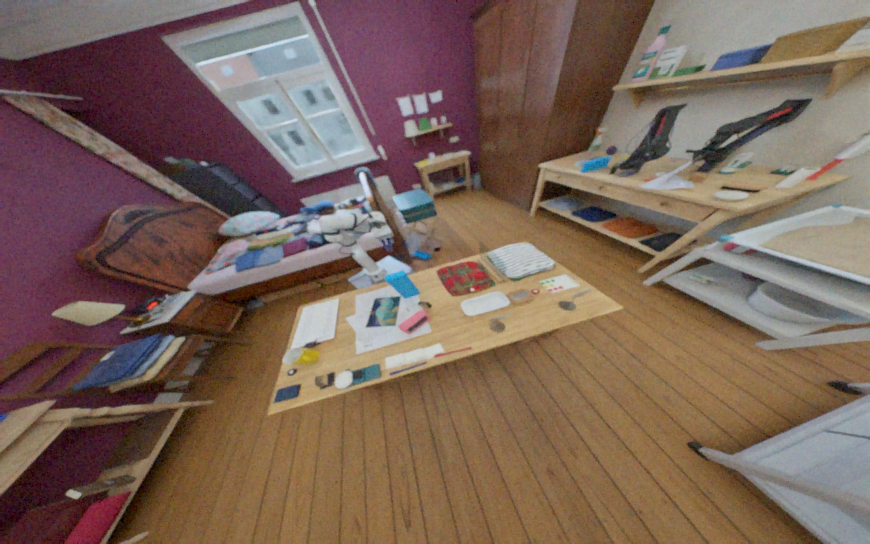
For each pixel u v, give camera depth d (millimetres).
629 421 925
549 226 2214
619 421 932
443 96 2521
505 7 1481
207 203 2511
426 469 944
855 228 851
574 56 1301
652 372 1045
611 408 972
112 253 1442
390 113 2529
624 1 1147
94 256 1356
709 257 1037
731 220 1325
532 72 1543
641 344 1154
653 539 693
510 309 747
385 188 3306
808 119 946
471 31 2116
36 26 1495
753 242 913
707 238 1400
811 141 965
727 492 733
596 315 662
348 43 1974
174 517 1002
